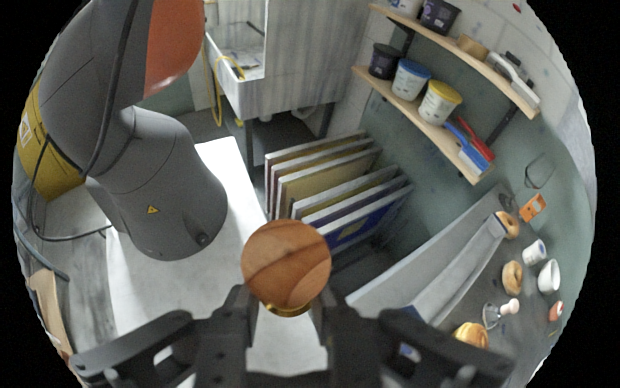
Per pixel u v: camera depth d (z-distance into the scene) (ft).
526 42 1.164
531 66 1.277
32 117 1.931
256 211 1.579
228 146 1.896
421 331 0.209
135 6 0.315
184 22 0.548
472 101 2.178
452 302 1.175
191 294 1.190
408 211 3.833
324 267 0.325
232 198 1.610
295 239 0.328
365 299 1.227
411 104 2.503
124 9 0.343
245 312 0.279
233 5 4.257
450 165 2.794
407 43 2.591
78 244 3.523
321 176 3.710
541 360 0.750
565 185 1.305
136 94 0.627
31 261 2.568
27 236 2.853
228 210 1.550
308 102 3.921
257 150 5.037
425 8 1.715
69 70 0.341
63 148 0.537
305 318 1.218
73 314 2.614
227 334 0.210
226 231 1.460
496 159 2.142
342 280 4.184
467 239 1.559
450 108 2.091
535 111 1.247
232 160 1.813
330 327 0.234
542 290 1.249
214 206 1.365
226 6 4.197
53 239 0.784
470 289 1.316
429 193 3.290
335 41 3.098
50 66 0.263
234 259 1.361
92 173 0.700
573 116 0.911
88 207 4.075
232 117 5.603
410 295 1.265
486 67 1.486
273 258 0.309
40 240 3.103
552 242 1.560
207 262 1.320
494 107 1.946
